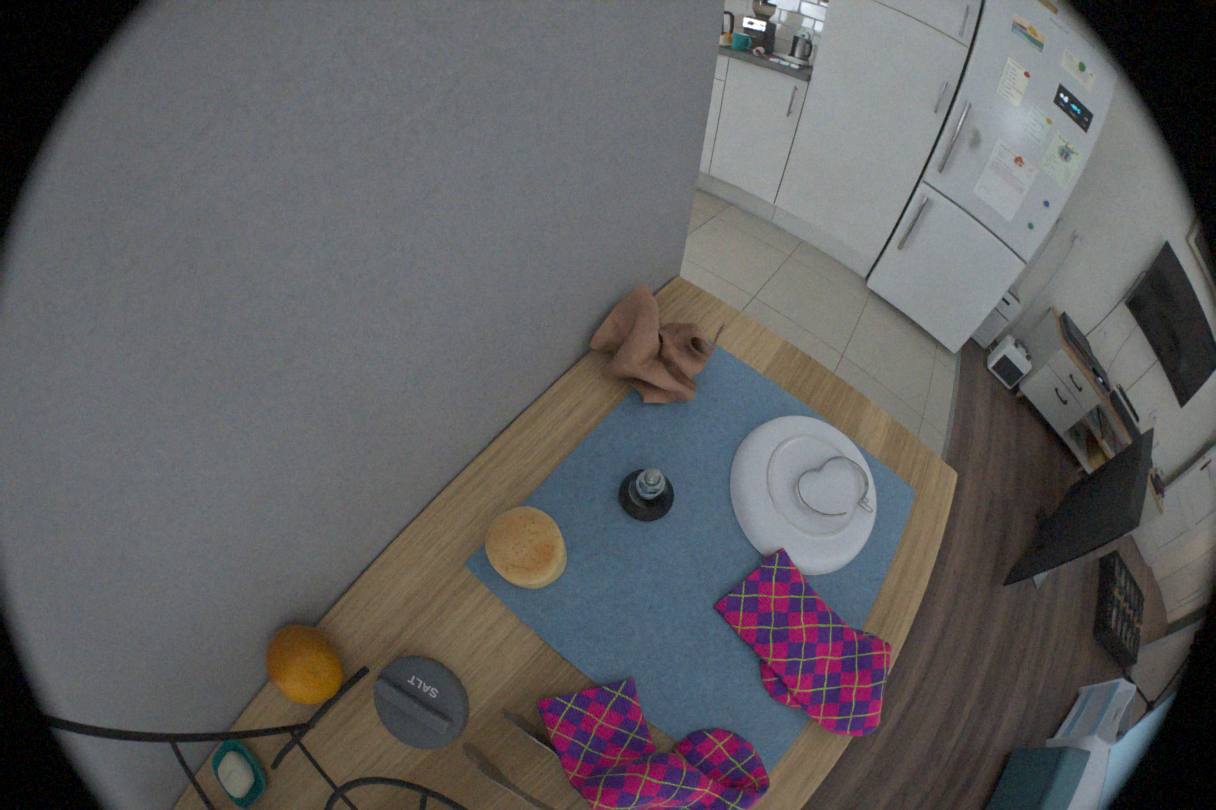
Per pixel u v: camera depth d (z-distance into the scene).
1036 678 0.726
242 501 0.165
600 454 0.362
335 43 0.076
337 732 0.228
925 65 0.707
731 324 0.447
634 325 0.361
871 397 1.376
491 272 0.244
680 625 0.292
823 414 0.391
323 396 0.189
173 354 0.097
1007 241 0.917
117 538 0.085
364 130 0.118
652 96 0.236
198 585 0.148
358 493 0.256
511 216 0.225
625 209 0.315
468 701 0.258
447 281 0.219
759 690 0.263
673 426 0.377
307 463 0.201
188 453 0.122
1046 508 1.109
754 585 0.299
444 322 0.238
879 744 0.768
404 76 0.112
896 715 0.809
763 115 1.413
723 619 0.293
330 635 0.273
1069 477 1.182
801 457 0.345
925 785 0.642
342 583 0.290
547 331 0.342
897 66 0.801
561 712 0.251
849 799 0.684
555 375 0.402
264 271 0.121
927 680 0.850
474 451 0.361
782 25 1.249
